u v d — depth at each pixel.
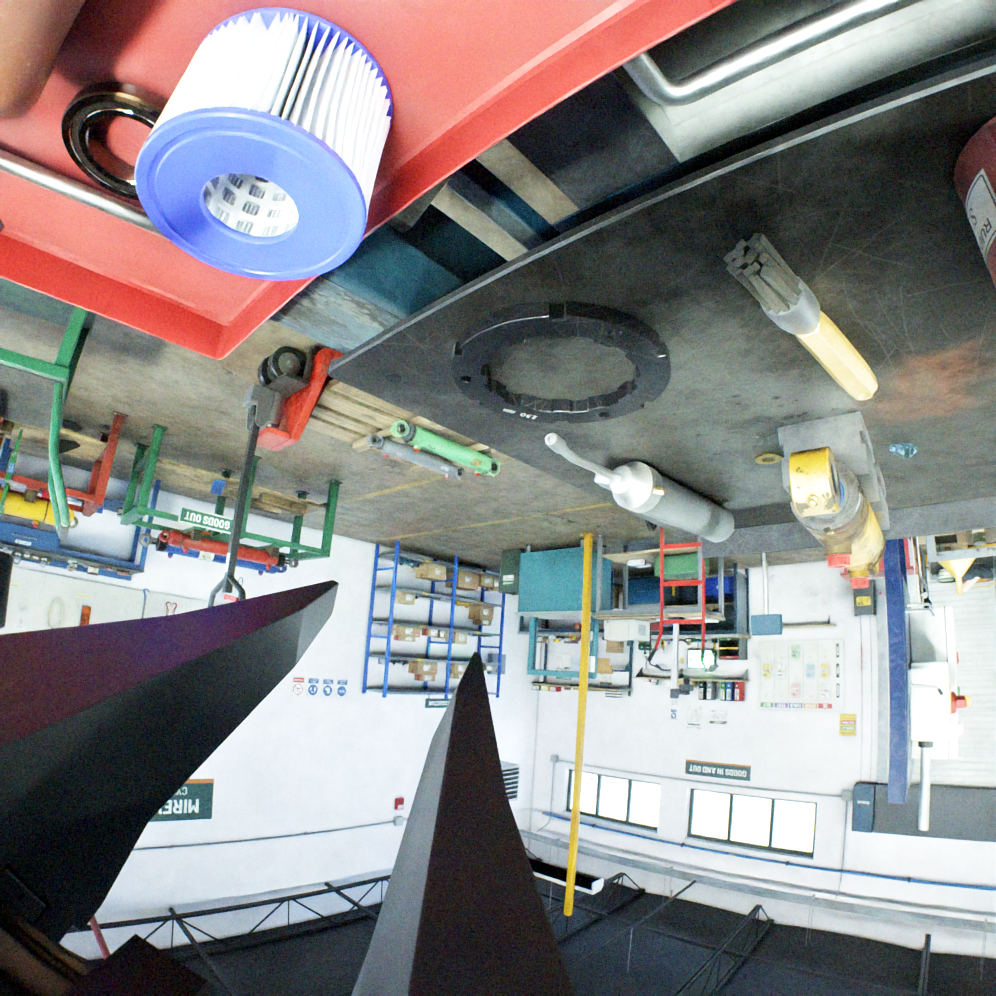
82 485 4.330
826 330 0.344
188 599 4.926
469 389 0.503
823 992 3.833
